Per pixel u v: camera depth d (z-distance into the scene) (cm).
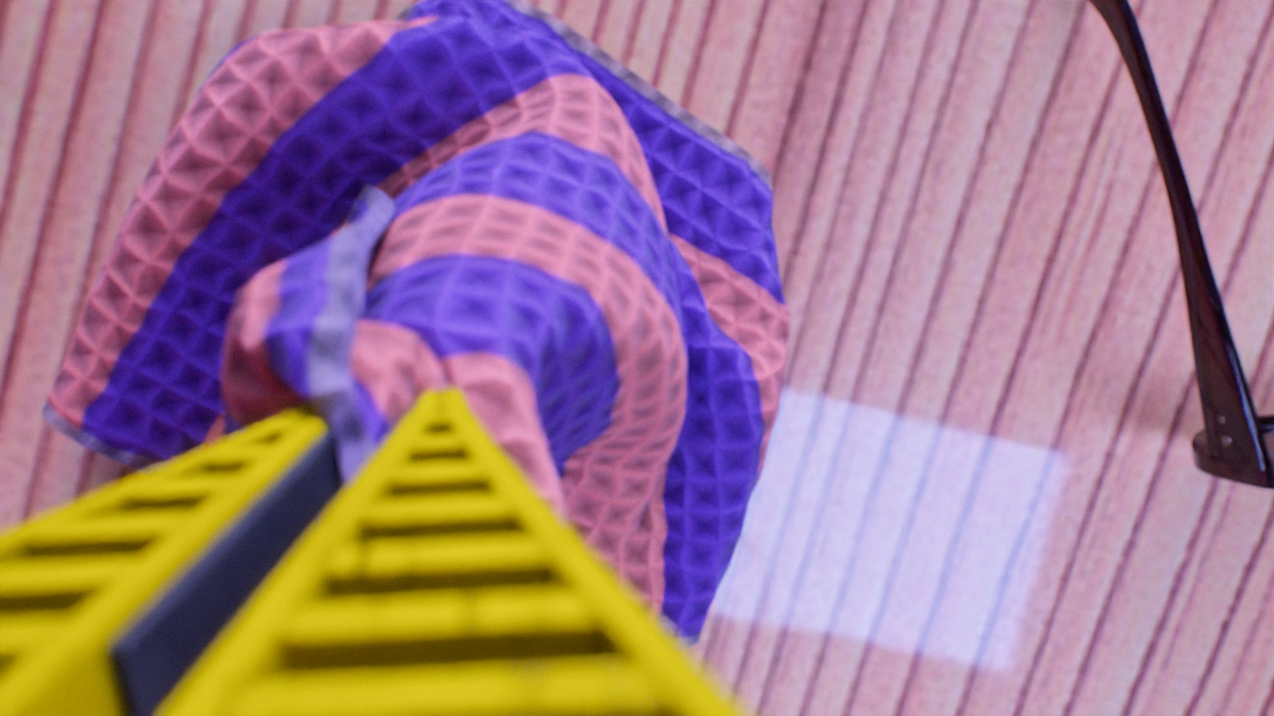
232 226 19.1
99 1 20.2
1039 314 23.7
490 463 7.5
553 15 21.5
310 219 20.1
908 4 22.5
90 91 20.3
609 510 20.5
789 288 22.8
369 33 18.1
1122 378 24.2
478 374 11.4
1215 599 25.3
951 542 24.1
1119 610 24.9
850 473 23.5
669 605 22.2
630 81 21.5
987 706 24.7
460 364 11.3
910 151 22.9
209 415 20.4
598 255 15.6
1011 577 24.4
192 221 18.7
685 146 21.8
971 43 22.8
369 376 9.6
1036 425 24.0
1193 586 25.1
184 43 20.5
